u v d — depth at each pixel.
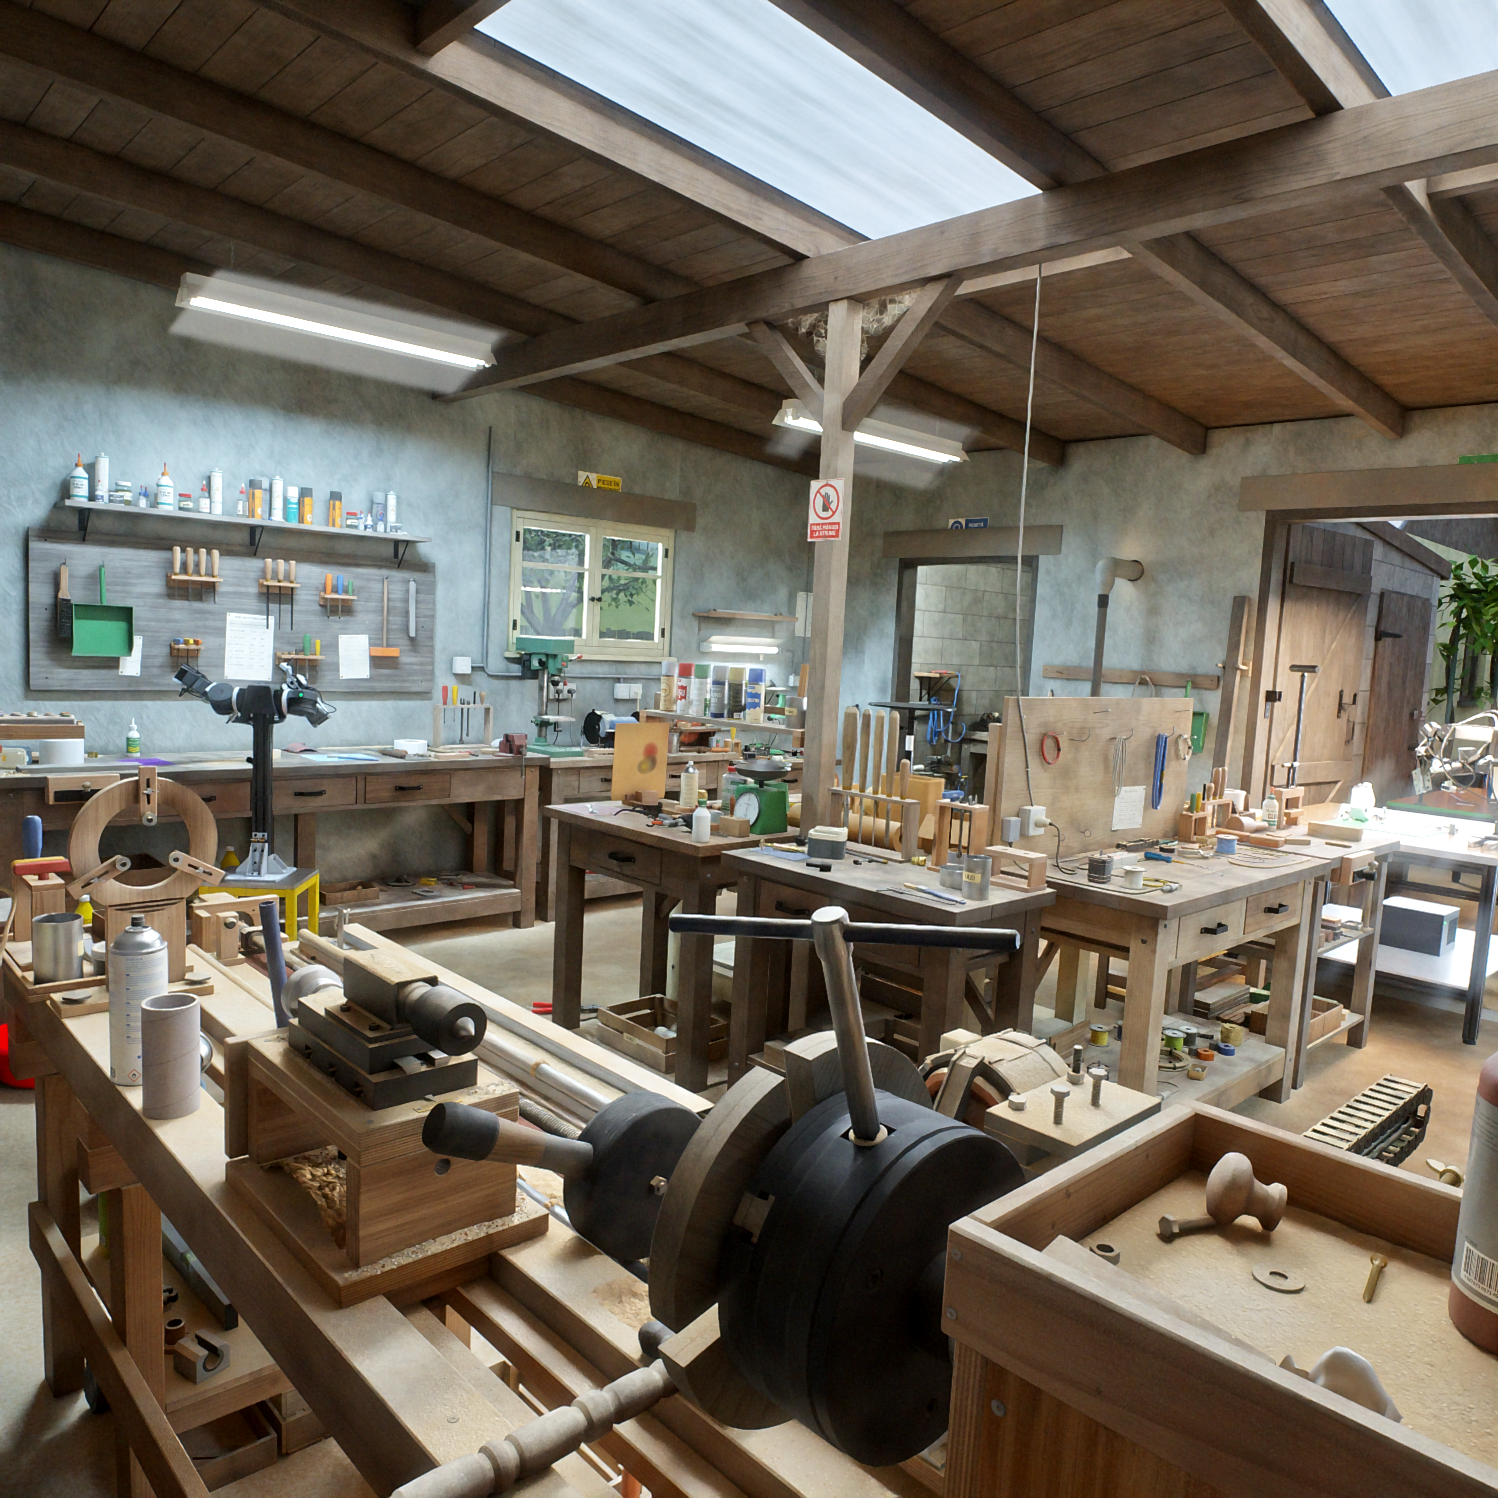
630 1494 1.729
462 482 5.788
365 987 1.167
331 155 3.451
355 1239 1.060
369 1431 0.935
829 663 3.756
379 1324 1.015
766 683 7.451
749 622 7.285
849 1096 0.652
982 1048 1.059
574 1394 0.989
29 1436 1.995
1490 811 4.839
